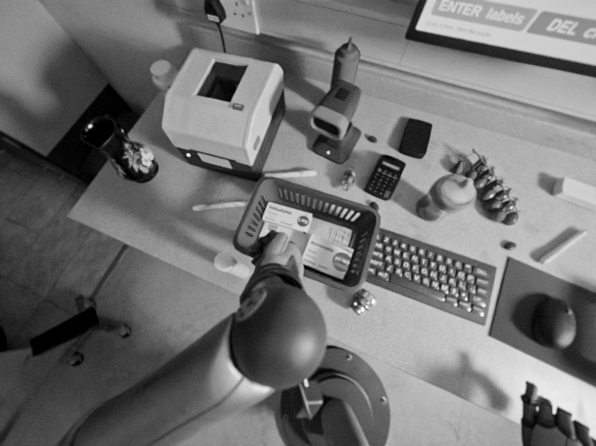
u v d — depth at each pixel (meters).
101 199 0.601
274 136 0.620
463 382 0.451
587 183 0.567
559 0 0.294
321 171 0.603
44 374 1.310
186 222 0.573
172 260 0.545
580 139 0.554
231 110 0.461
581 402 0.435
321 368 1.231
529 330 0.472
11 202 1.656
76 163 1.222
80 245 1.539
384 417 1.157
